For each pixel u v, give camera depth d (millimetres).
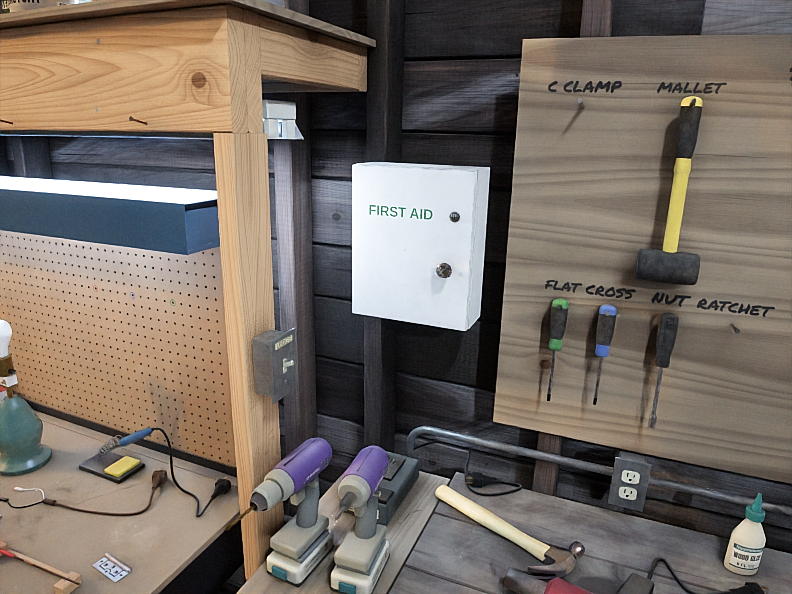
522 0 1105
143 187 1178
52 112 940
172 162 1564
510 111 1169
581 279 1088
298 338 1435
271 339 910
